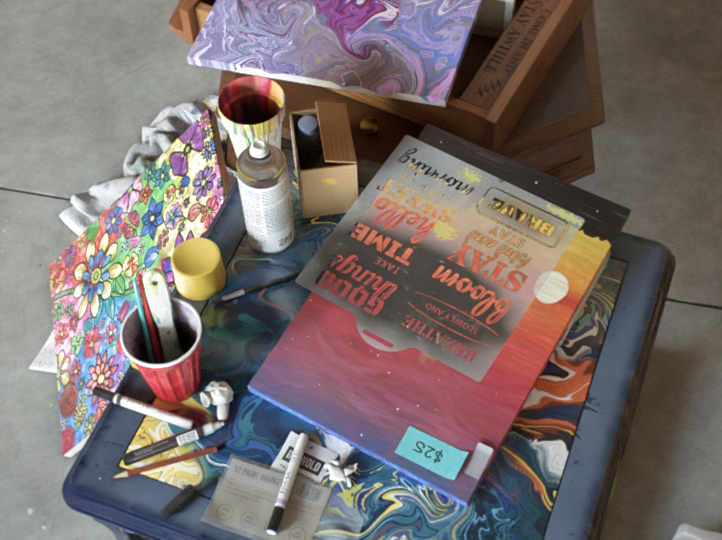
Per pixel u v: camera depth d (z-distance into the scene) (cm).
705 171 233.7
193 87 250.8
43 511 195.1
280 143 161.4
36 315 217.8
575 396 141.4
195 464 137.5
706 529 190.4
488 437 135.7
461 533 131.7
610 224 149.5
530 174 154.4
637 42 255.2
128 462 136.6
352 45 172.3
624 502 193.4
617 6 261.9
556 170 185.8
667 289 152.1
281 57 172.3
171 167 198.8
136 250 199.9
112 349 197.0
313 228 157.2
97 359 199.7
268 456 137.8
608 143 238.7
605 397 141.2
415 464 134.7
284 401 139.9
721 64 250.7
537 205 151.8
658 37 255.9
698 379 206.4
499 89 170.8
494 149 169.0
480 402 138.1
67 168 238.5
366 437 136.8
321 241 155.9
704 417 202.1
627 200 230.0
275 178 143.0
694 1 262.2
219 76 252.6
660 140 238.8
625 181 232.8
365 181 161.7
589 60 183.8
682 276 219.2
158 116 244.2
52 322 216.8
